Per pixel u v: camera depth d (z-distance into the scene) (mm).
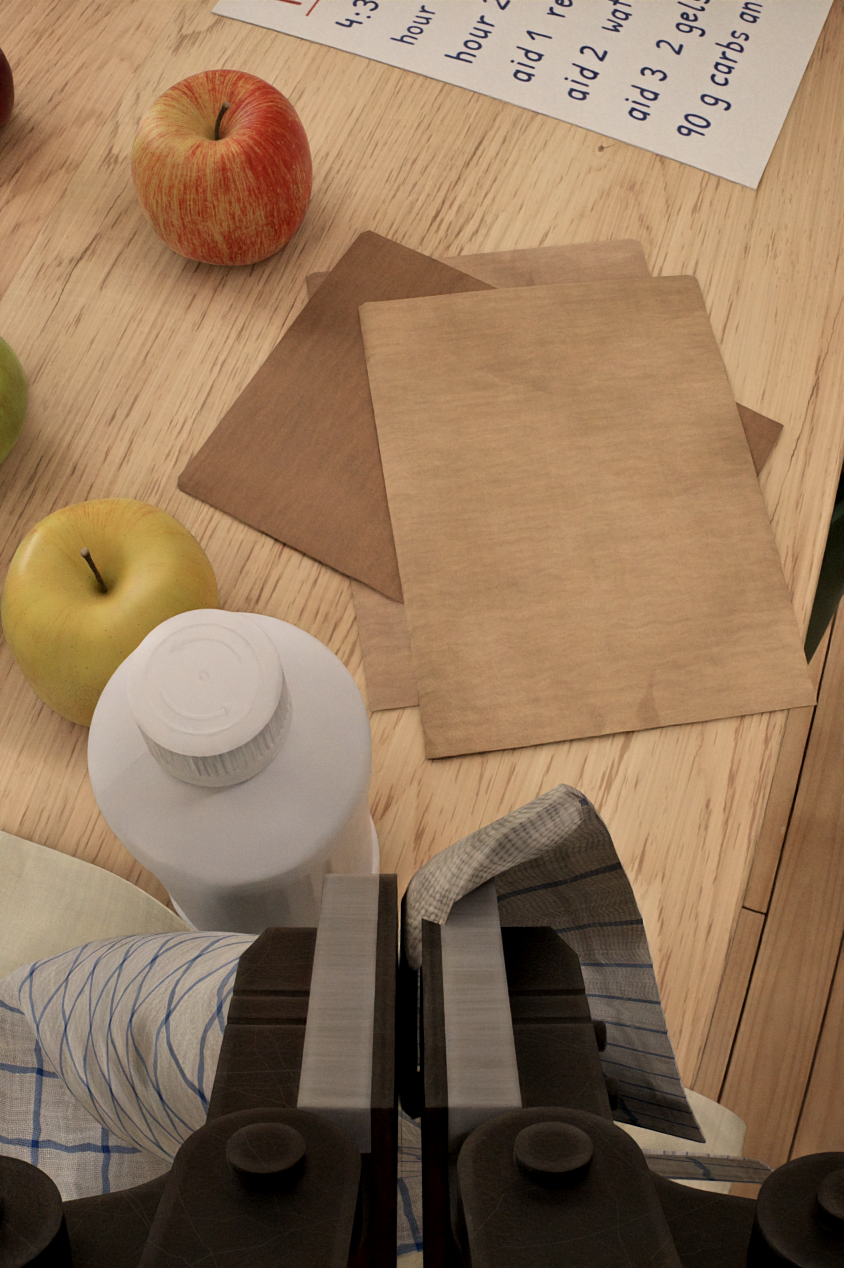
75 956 397
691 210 576
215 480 519
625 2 627
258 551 510
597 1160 82
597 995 223
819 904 1213
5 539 512
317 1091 91
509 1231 76
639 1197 79
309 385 536
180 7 626
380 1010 100
